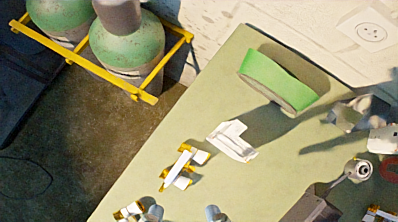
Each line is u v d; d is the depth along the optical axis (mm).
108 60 637
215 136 423
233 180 488
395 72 432
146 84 728
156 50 662
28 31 686
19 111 1194
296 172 508
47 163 1303
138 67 693
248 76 466
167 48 1000
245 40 528
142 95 712
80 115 1364
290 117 521
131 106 1410
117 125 1387
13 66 894
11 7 829
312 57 552
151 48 639
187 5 608
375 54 422
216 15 591
